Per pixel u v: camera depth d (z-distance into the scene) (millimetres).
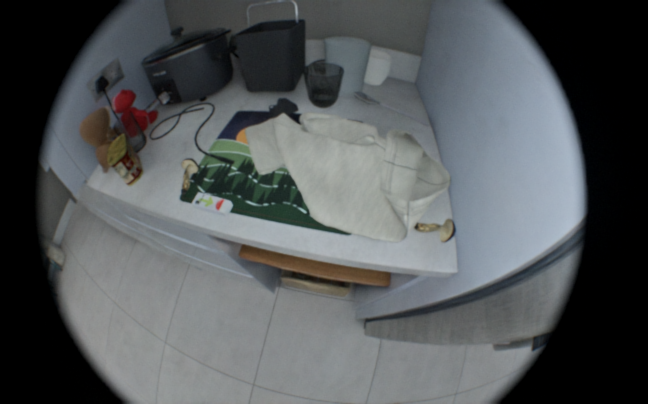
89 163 371
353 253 274
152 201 327
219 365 826
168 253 985
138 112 412
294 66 427
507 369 584
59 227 1120
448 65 322
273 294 1075
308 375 821
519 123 141
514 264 137
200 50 387
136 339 820
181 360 807
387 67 479
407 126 427
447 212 304
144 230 646
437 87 396
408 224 264
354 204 310
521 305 130
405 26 430
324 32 514
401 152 329
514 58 118
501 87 165
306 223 299
